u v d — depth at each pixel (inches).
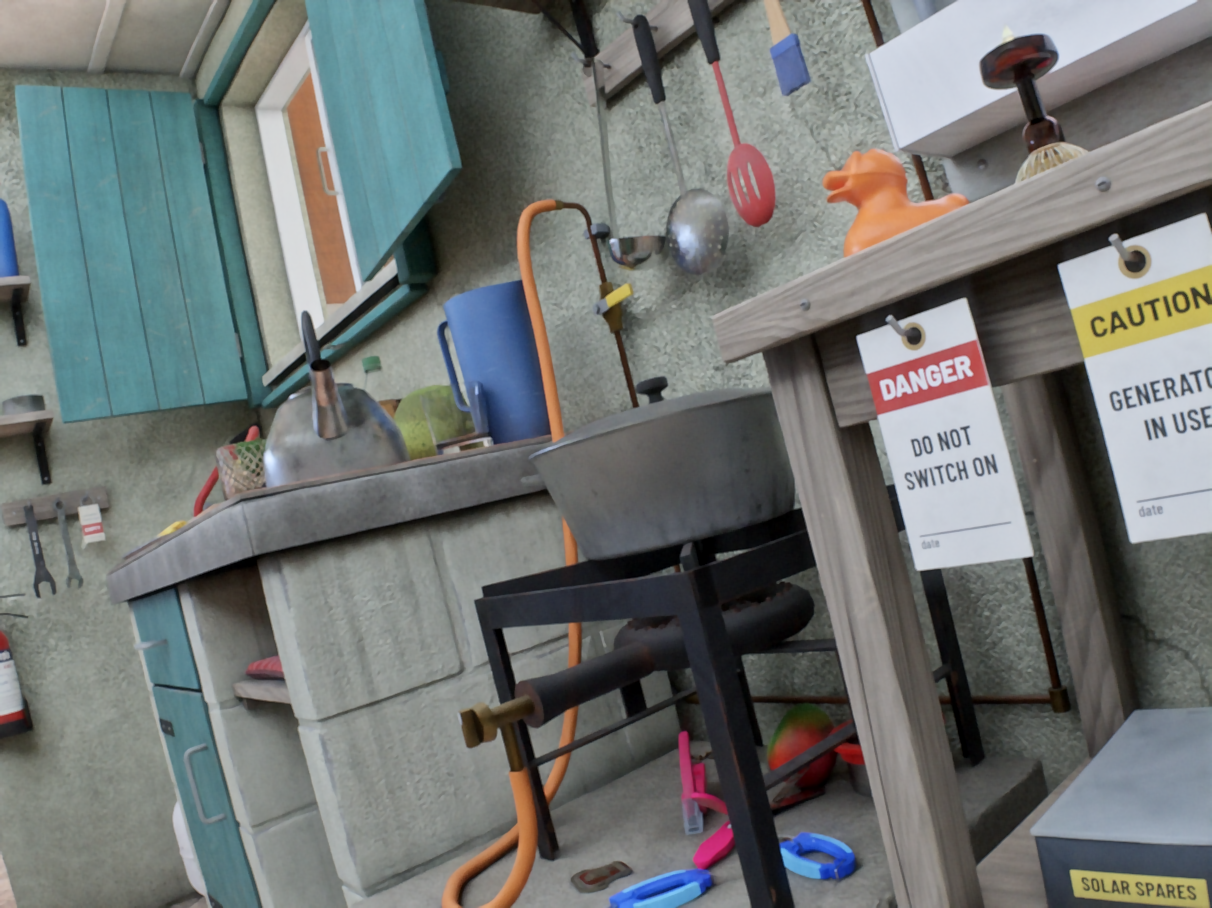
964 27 28.63
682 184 43.03
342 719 38.58
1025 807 31.99
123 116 89.56
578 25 49.63
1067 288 17.13
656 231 48.15
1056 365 18.51
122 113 89.54
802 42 39.15
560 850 37.15
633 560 42.84
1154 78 27.66
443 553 43.27
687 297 47.20
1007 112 29.84
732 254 44.36
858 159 23.80
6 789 78.29
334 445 42.59
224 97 96.72
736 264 44.29
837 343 22.77
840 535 23.43
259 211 98.18
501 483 45.20
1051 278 18.29
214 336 91.86
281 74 93.76
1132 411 16.50
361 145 59.52
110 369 84.36
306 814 53.53
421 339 69.53
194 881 76.75
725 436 31.83
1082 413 32.34
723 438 31.81
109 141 88.16
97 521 86.92
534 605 33.88
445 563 43.23
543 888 33.49
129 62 97.33
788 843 31.09
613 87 47.61
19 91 82.82
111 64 96.53
